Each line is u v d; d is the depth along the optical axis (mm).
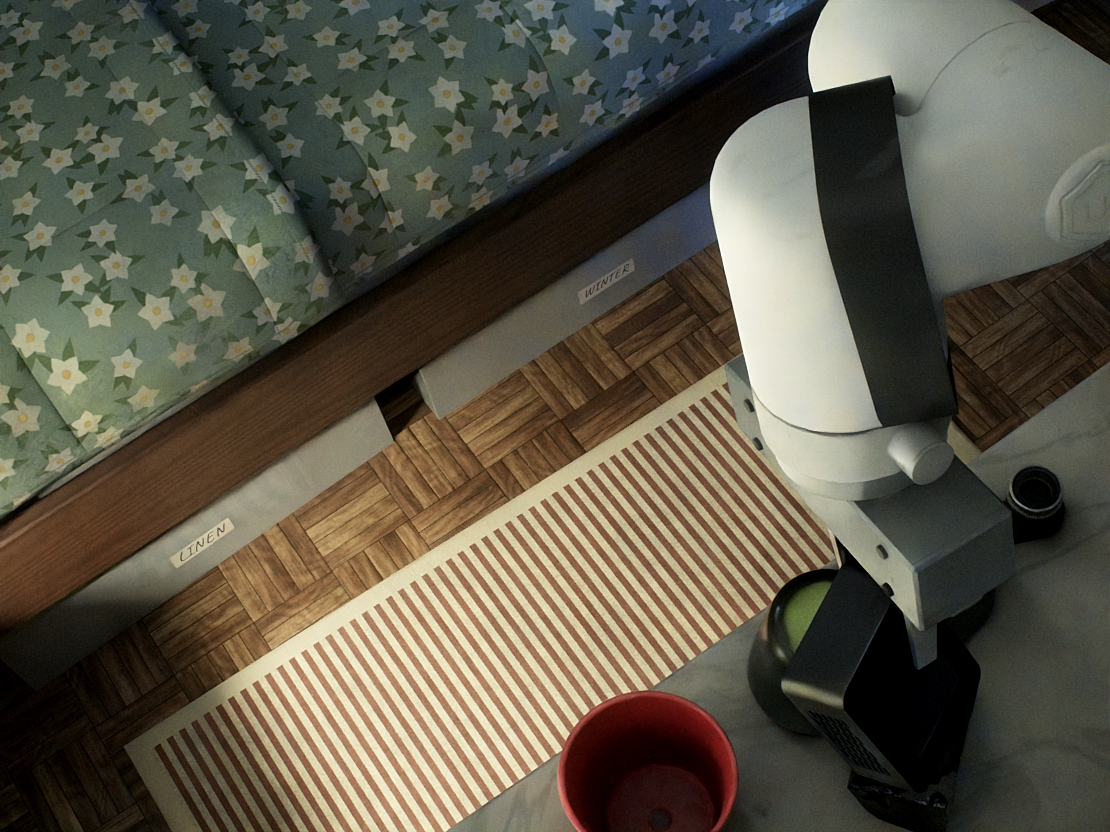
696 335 2293
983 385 2200
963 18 581
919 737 763
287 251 1758
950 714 778
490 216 1972
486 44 1825
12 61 1870
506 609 2124
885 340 574
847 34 609
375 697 2088
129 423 1780
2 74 1862
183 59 1833
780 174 554
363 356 1986
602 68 1878
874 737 738
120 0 1893
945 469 616
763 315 580
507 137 1866
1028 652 1112
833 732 756
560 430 2248
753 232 552
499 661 2091
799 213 543
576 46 1844
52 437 1726
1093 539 1145
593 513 2175
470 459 2244
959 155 547
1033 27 576
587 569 2137
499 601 2131
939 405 599
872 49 598
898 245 540
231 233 1729
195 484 1971
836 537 751
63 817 2067
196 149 1767
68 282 1706
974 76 564
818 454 625
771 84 2076
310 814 2024
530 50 1828
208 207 1733
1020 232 561
